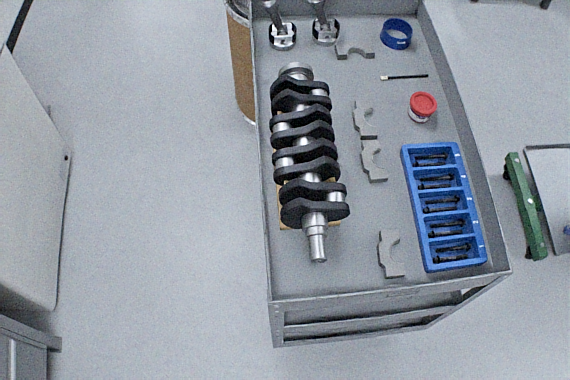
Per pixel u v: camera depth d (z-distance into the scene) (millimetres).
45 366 1462
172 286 1776
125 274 1790
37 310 1642
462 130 1168
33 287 1495
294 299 908
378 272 1024
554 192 1813
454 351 1670
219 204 1944
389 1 1359
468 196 1081
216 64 2296
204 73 2268
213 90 2218
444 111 1234
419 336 1701
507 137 2138
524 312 1737
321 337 1550
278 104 1064
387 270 1004
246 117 2127
